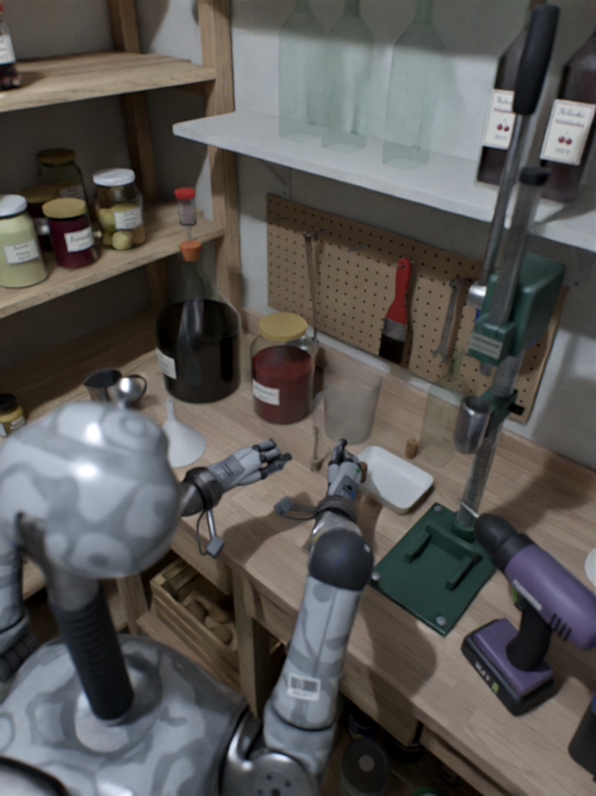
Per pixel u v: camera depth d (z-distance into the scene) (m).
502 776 0.744
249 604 1.054
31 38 1.253
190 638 1.578
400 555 0.990
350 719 1.390
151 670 0.662
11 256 1.082
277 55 1.155
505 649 0.807
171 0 1.271
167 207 1.496
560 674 0.844
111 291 1.669
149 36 1.362
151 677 0.659
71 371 1.506
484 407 0.781
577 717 0.796
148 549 0.444
